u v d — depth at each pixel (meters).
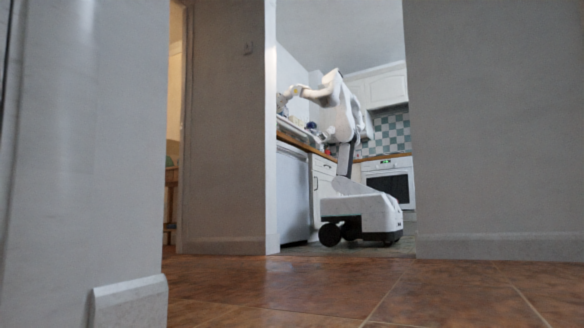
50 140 0.352
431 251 1.220
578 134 1.060
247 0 1.847
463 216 1.195
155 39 0.503
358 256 1.378
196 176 1.891
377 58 3.471
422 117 1.305
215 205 1.793
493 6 1.225
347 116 2.068
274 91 1.804
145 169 0.467
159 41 0.510
